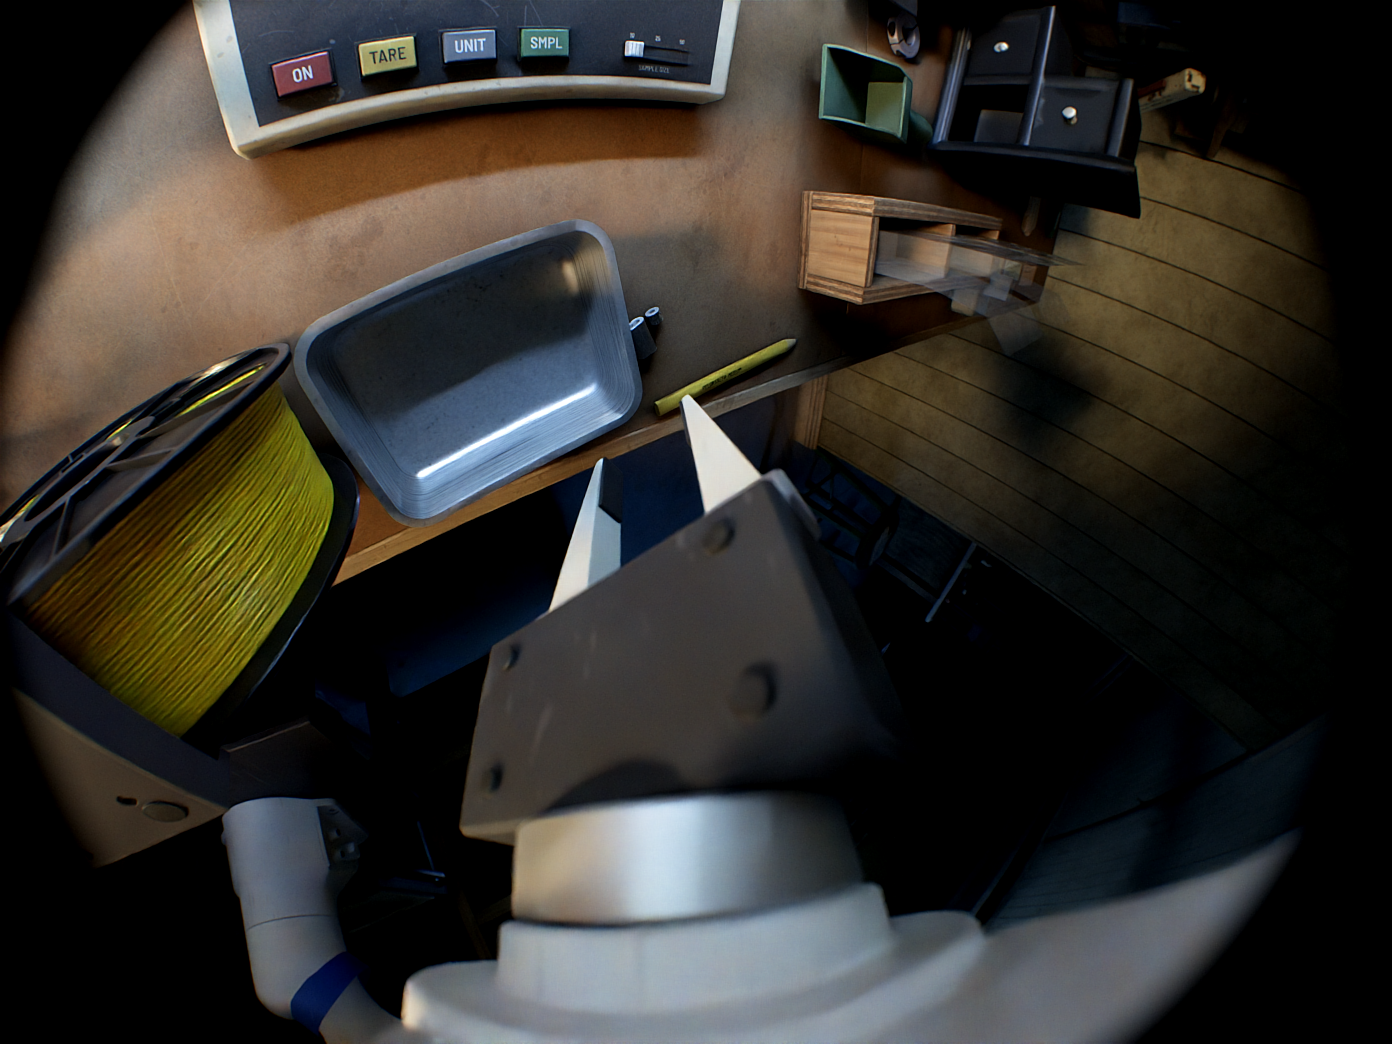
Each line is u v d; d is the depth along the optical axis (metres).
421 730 1.098
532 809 0.060
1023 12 0.216
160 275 0.105
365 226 0.163
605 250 0.213
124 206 0.076
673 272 0.289
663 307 0.301
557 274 0.241
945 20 0.262
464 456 0.263
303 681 0.493
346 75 0.098
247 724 0.366
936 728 4.485
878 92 0.269
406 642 1.329
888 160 0.339
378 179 0.153
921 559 3.341
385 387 0.213
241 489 0.088
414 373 0.220
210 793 0.058
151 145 0.072
